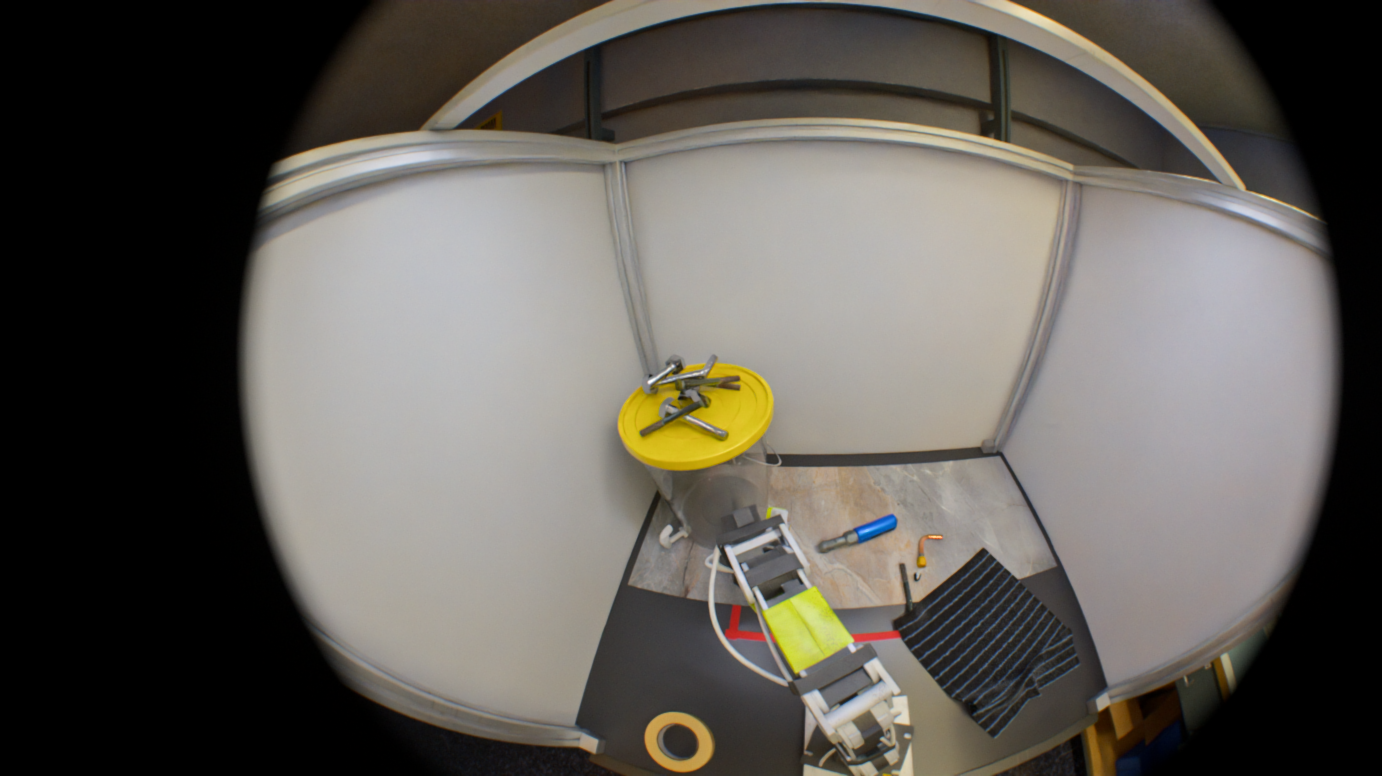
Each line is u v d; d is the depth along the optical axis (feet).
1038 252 2.033
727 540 1.106
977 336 2.457
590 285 1.833
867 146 1.795
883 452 3.176
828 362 2.652
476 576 0.720
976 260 2.133
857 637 1.581
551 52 0.427
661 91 2.424
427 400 0.678
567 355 1.628
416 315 0.623
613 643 1.422
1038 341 2.304
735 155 1.865
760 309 2.439
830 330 2.504
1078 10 0.813
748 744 0.922
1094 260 1.626
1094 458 1.625
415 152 0.395
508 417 1.138
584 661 1.180
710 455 1.553
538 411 1.361
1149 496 1.022
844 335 2.520
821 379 2.741
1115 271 1.425
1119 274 1.389
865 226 2.082
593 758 0.601
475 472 0.886
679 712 1.038
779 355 2.639
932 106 2.601
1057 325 2.156
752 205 2.043
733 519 1.278
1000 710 0.860
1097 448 1.609
